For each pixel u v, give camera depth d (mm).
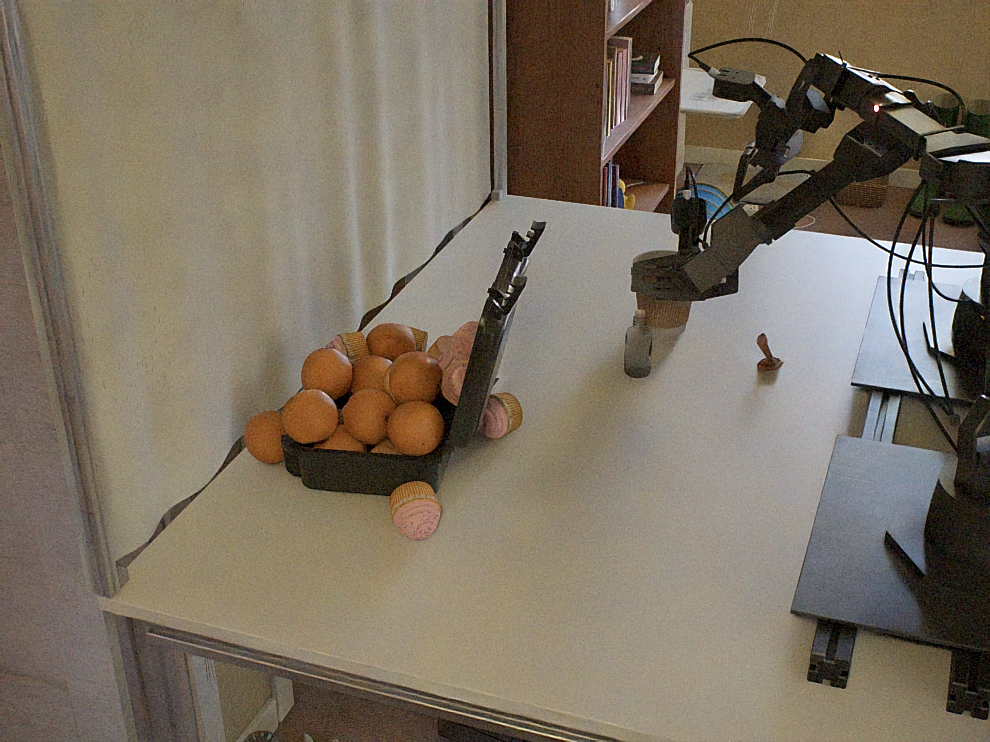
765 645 1430
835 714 1335
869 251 2355
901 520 1535
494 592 1517
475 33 2399
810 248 2370
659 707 1348
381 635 1453
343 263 2019
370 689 1445
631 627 1459
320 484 1693
